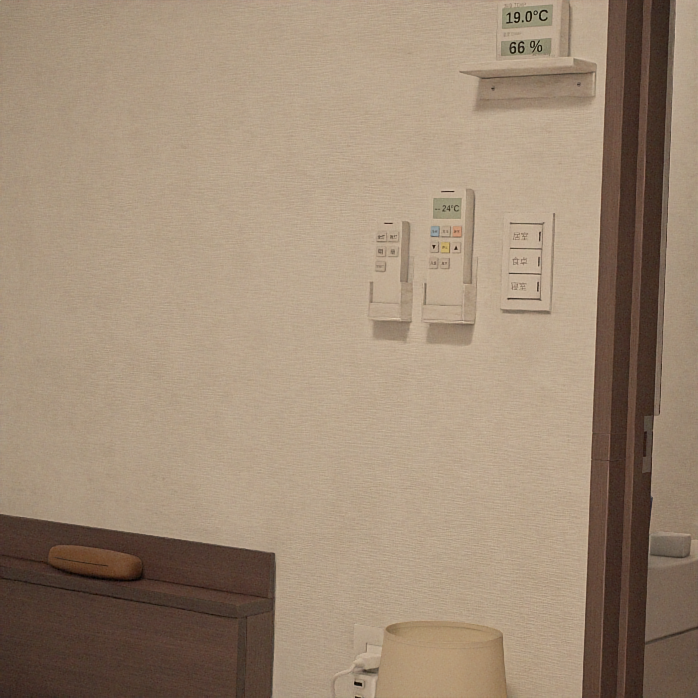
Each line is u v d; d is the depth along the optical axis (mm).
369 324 2343
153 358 2566
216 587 2466
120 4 2602
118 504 2606
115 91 2608
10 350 2737
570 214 2168
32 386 2710
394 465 2320
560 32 2141
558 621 2179
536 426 2196
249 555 2432
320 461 2391
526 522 2205
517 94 2202
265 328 2445
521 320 2209
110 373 2615
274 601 2437
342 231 2369
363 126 2348
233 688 2367
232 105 2479
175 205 2541
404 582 2311
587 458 2155
